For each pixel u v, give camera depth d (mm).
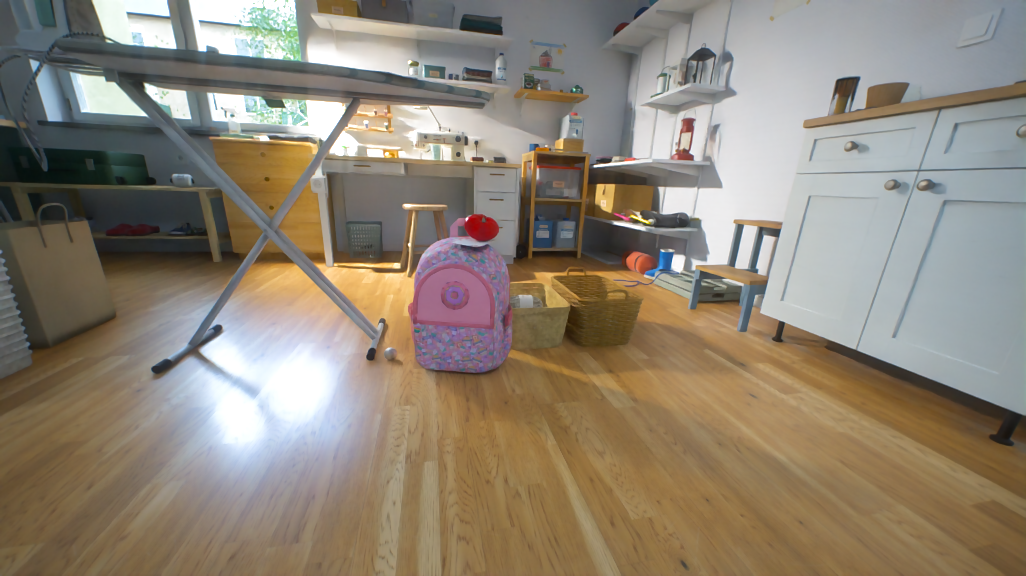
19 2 935
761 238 1892
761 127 1955
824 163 1272
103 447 807
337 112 2843
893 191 1085
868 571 599
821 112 1655
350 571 570
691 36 2448
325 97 1222
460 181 3185
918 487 779
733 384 1174
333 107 2827
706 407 1042
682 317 1790
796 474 803
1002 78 1132
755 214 2007
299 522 648
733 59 2119
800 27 1736
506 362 1266
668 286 2257
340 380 1113
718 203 2262
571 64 3088
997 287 896
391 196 3105
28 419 889
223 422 904
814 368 1305
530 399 1050
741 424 971
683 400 1073
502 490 732
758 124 1972
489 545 619
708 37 2301
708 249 2355
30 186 2244
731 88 2139
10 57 964
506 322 1157
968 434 964
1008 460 871
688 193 2522
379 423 921
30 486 701
